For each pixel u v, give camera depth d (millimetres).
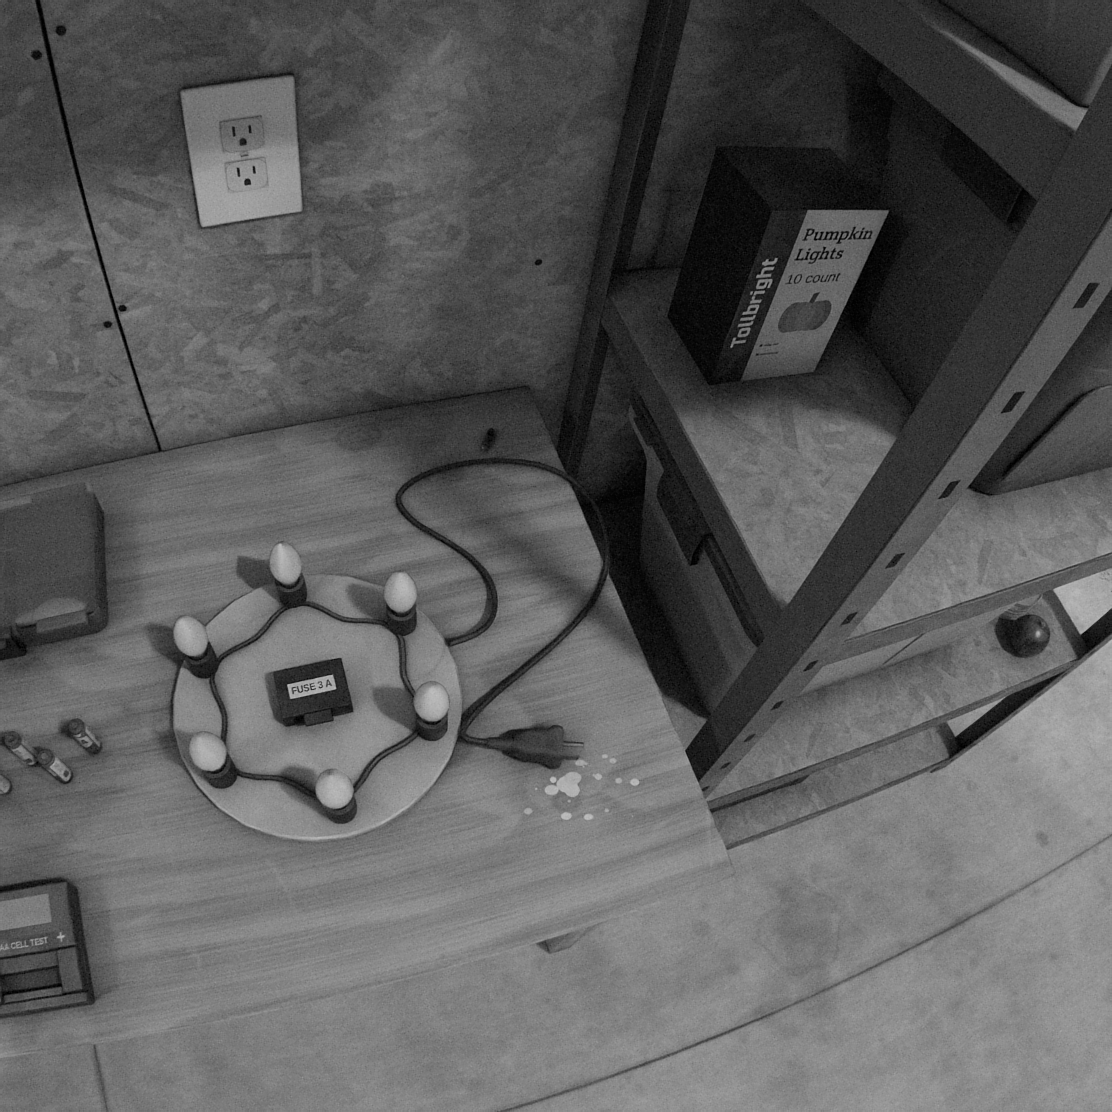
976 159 571
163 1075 1106
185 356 768
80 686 697
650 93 653
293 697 692
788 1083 1234
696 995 1309
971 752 1636
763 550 686
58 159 554
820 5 434
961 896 1455
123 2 476
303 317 785
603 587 836
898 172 711
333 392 882
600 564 851
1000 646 1182
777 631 658
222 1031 1166
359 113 626
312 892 634
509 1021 1249
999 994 1348
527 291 856
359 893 640
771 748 1045
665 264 885
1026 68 353
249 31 533
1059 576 729
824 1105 1215
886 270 782
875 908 1428
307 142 632
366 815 666
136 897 605
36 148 538
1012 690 1155
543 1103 1179
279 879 636
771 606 664
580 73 659
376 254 754
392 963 612
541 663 781
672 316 822
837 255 686
